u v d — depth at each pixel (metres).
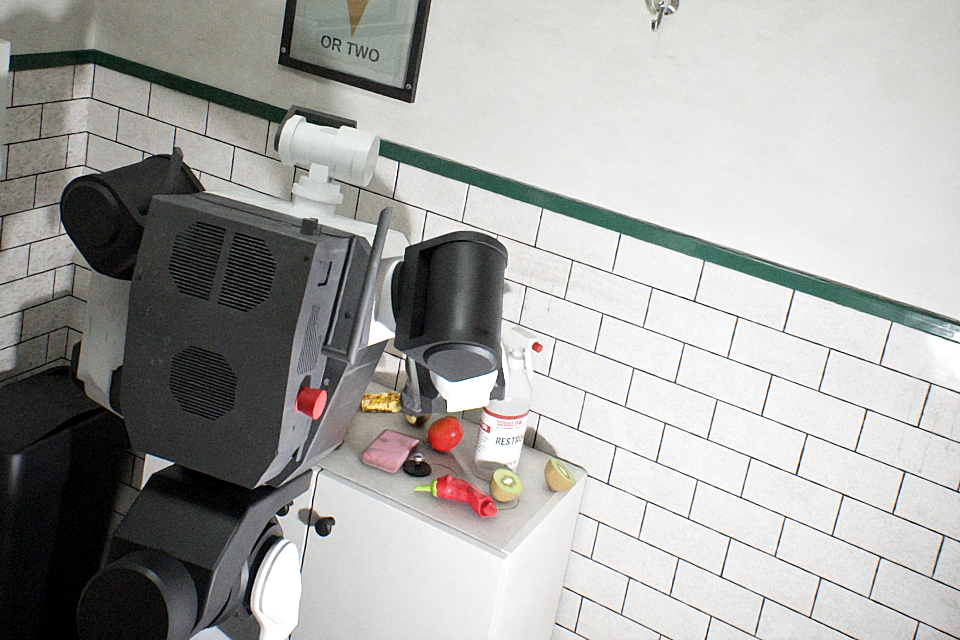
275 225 1.252
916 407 1.811
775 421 1.915
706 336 1.945
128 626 1.237
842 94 1.787
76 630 2.559
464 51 2.067
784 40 1.813
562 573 2.099
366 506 1.875
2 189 2.346
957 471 1.801
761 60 1.834
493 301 1.324
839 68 1.783
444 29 2.078
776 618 1.970
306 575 1.952
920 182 1.758
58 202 2.489
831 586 1.919
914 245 1.776
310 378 1.294
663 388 1.995
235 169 2.339
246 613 1.414
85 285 2.573
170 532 1.299
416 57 2.095
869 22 1.754
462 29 2.062
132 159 2.456
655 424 2.012
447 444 2.015
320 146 1.407
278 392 1.239
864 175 1.792
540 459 2.080
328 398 1.327
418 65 2.103
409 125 2.143
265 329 1.225
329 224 1.360
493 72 2.048
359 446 2.008
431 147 2.129
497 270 1.350
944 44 1.714
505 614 1.847
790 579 1.948
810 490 1.908
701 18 1.866
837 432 1.872
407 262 1.377
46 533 2.351
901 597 1.871
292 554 1.424
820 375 1.869
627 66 1.934
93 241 1.397
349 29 2.159
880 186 1.784
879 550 1.874
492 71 2.049
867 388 1.840
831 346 1.854
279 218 1.304
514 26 2.016
